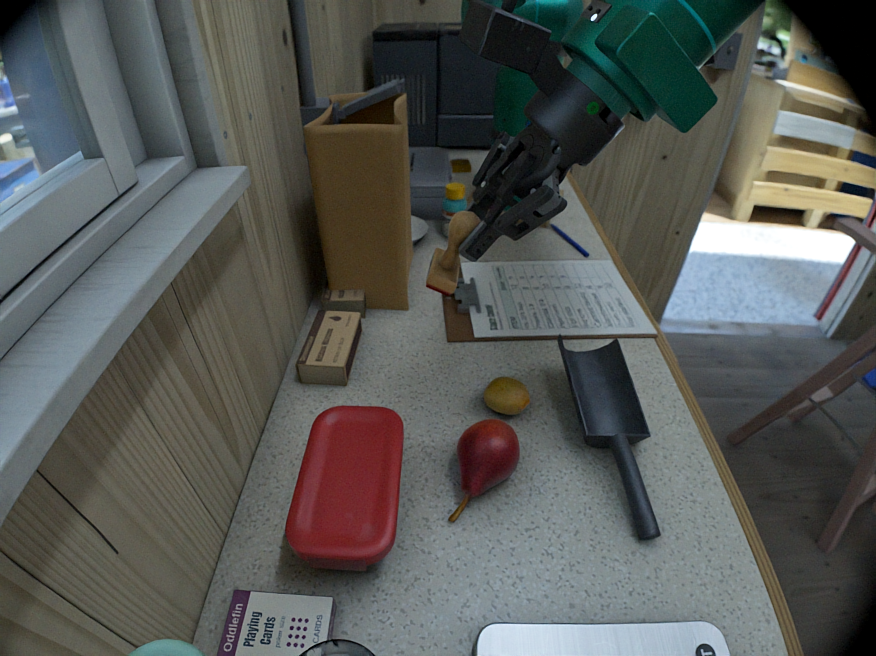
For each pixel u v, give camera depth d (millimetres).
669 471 501
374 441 464
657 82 294
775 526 1367
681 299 2305
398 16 1331
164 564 350
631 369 623
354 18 1048
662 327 2126
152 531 335
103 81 297
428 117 1247
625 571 420
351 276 705
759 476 1511
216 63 403
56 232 270
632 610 393
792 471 1516
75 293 269
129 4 314
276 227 595
